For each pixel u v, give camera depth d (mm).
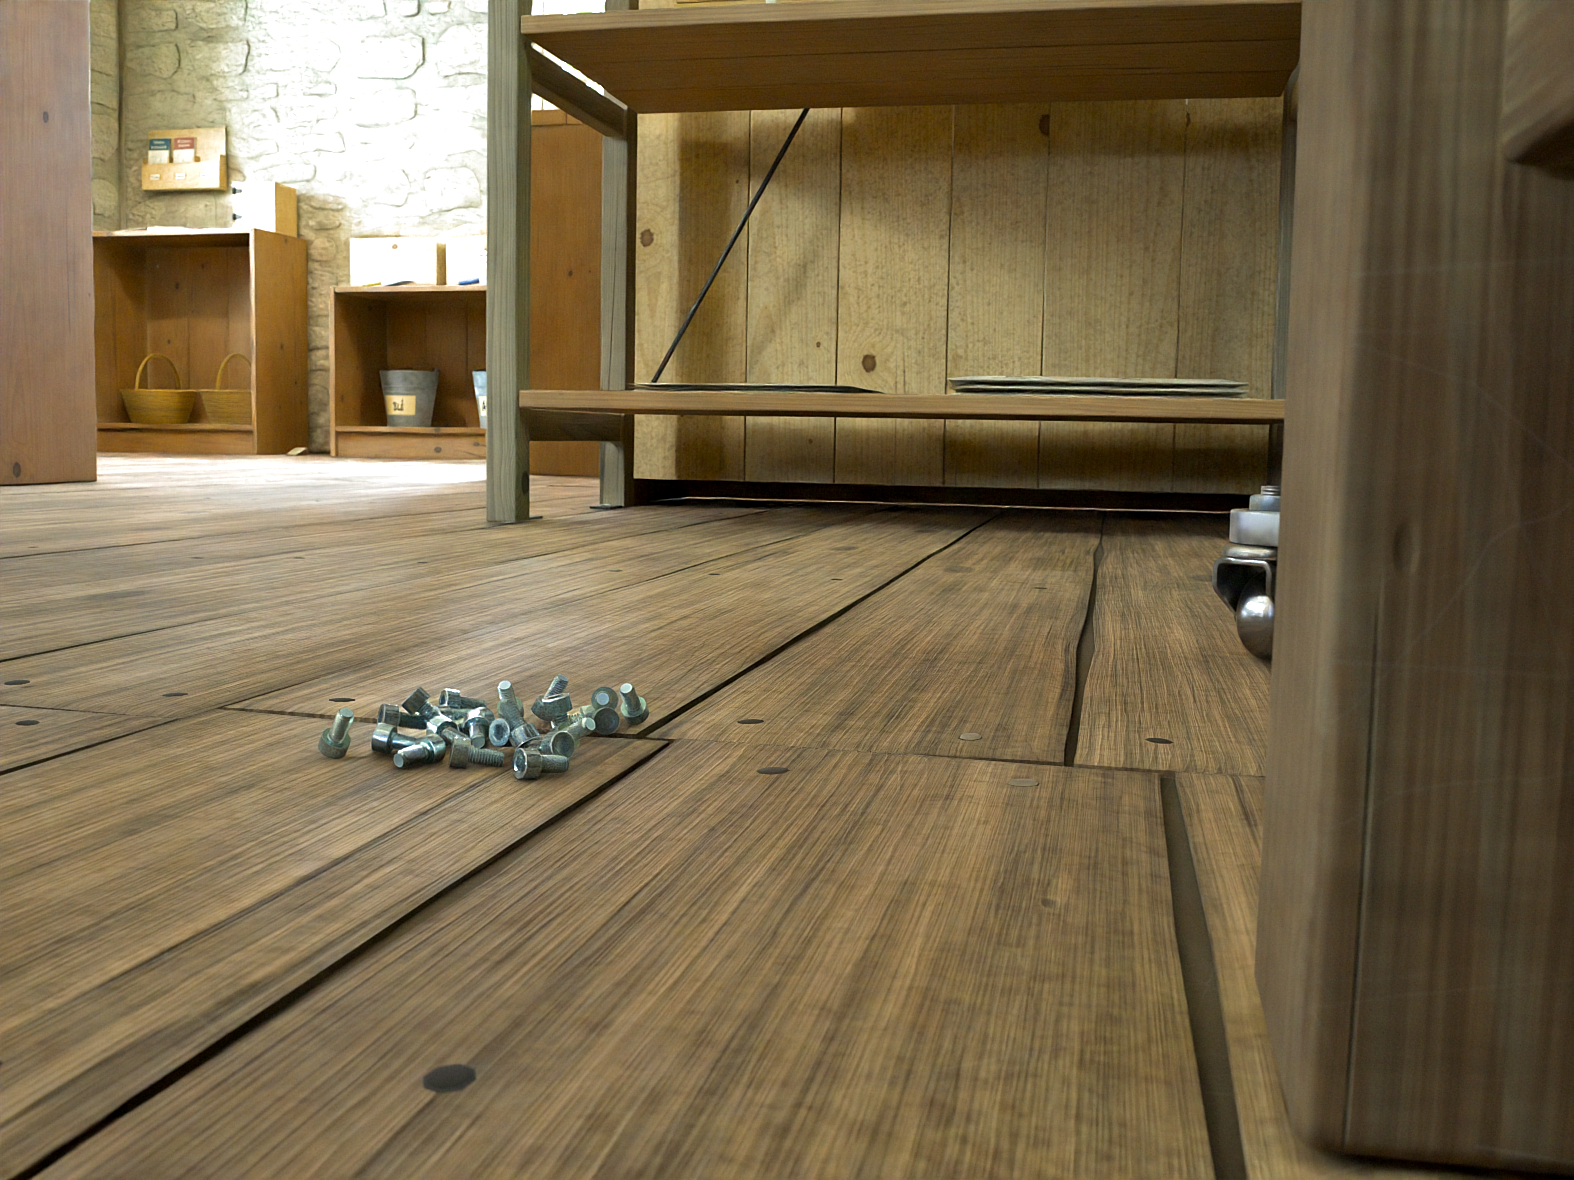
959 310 2161
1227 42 1713
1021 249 2134
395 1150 230
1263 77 1873
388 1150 230
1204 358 2092
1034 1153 233
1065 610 986
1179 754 534
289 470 3868
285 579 1102
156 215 6368
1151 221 2090
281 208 6066
